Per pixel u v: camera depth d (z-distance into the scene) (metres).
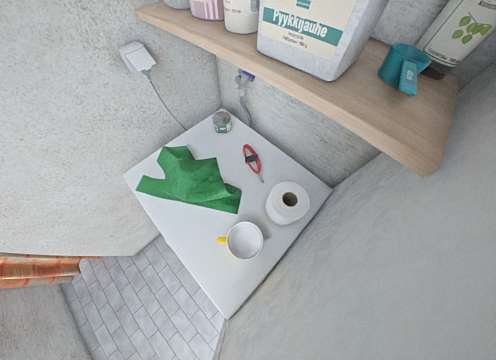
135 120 0.532
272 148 0.591
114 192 0.658
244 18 0.222
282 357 0.131
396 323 0.078
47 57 0.281
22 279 0.714
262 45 0.197
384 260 0.124
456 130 0.156
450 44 0.155
